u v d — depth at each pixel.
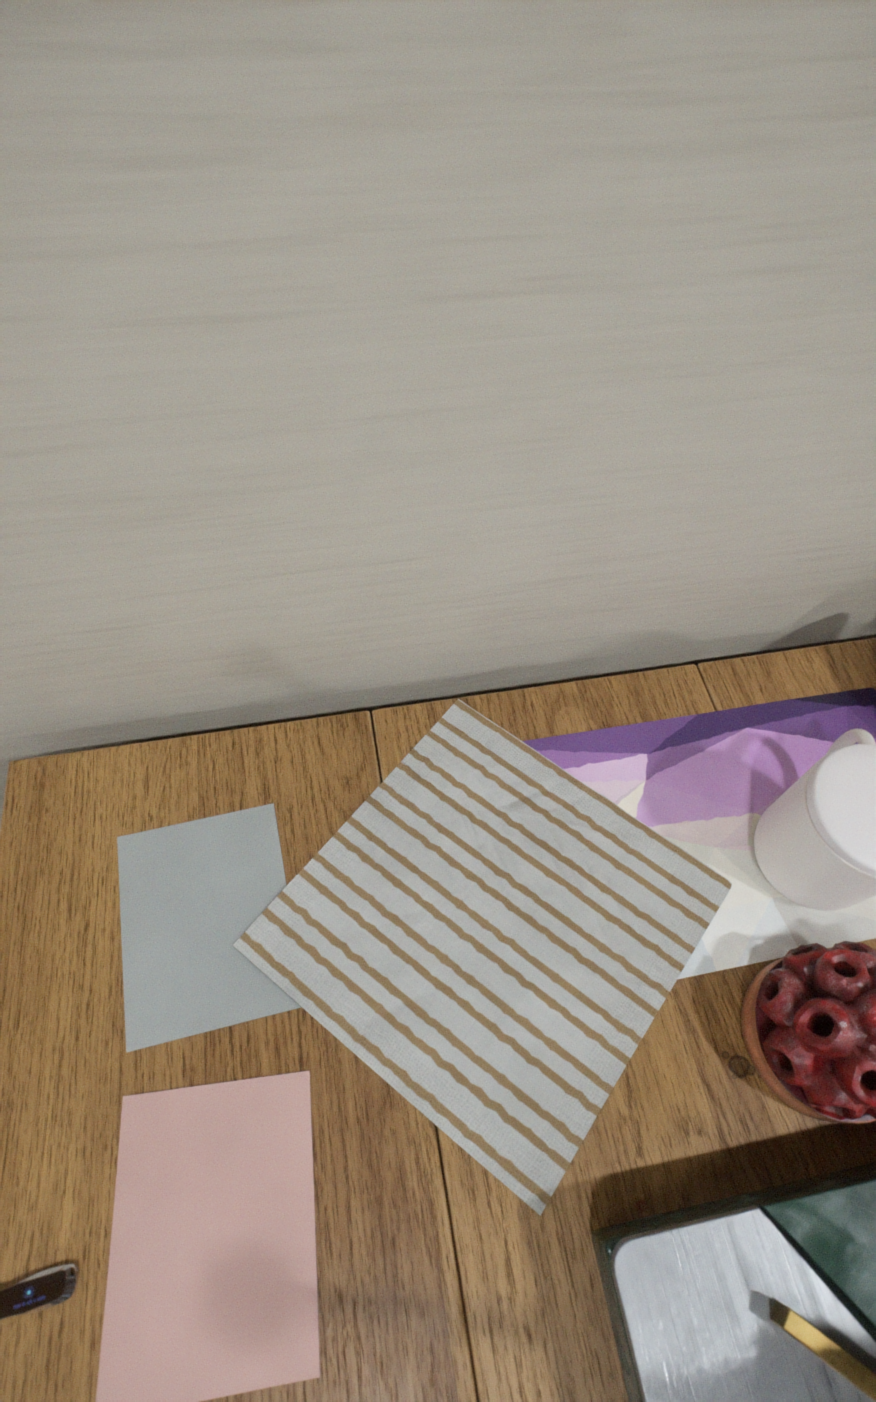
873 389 0.393
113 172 0.245
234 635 0.477
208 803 0.494
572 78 0.246
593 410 0.370
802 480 0.447
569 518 0.438
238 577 0.429
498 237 0.286
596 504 0.432
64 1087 0.405
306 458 0.363
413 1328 0.358
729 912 0.469
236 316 0.294
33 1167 0.385
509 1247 0.376
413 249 0.284
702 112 0.262
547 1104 0.410
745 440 0.408
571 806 0.500
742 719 0.543
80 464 0.341
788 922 0.467
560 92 0.249
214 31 0.220
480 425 0.365
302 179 0.256
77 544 0.383
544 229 0.287
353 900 0.463
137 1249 0.369
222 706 0.550
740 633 0.601
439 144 0.255
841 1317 0.328
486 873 0.475
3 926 0.447
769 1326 0.325
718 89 0.257
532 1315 0.363
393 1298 0.364
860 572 0.553
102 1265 0.366
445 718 0.533
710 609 0.559
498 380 0.344
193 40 0.220
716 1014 0.438
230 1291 0.362
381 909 0.461
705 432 0.398
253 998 0.432
